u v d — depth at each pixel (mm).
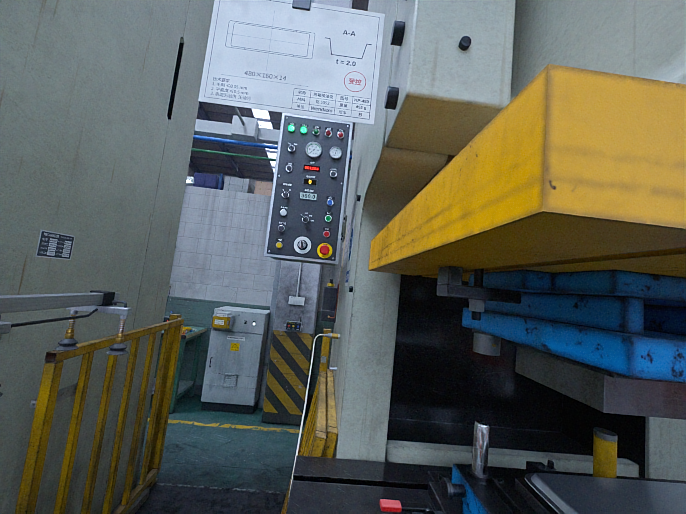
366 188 878
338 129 1215
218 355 3367
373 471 820
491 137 231
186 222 3928
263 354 3590
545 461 951
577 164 169
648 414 416
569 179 168
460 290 490
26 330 1155
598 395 423
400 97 503
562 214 167
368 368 914
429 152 644
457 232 274
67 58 1199
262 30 505
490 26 476
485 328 605
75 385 1276
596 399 425
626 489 540
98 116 1380
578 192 167
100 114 1390
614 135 172
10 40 993
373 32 518
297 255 1158
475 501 573
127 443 1875
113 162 1502
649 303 461
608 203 168
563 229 198
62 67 1182
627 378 398
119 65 1472
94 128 1365
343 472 802
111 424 1706
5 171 1021
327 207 1183
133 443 1745
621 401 415
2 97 988
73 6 1200
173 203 2100
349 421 896
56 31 1142
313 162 1196
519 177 189
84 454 1525
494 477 641
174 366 2121
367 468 831
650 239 200
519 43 596
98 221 1448
